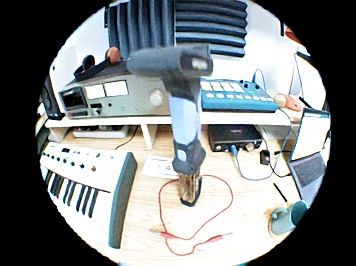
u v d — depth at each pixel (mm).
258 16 360
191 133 170
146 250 222
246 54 509
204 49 129
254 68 551
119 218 252
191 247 235
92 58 392
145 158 445
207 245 237
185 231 270
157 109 348
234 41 443
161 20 411
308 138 348
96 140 506
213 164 426
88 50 464
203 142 500
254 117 372
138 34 446
